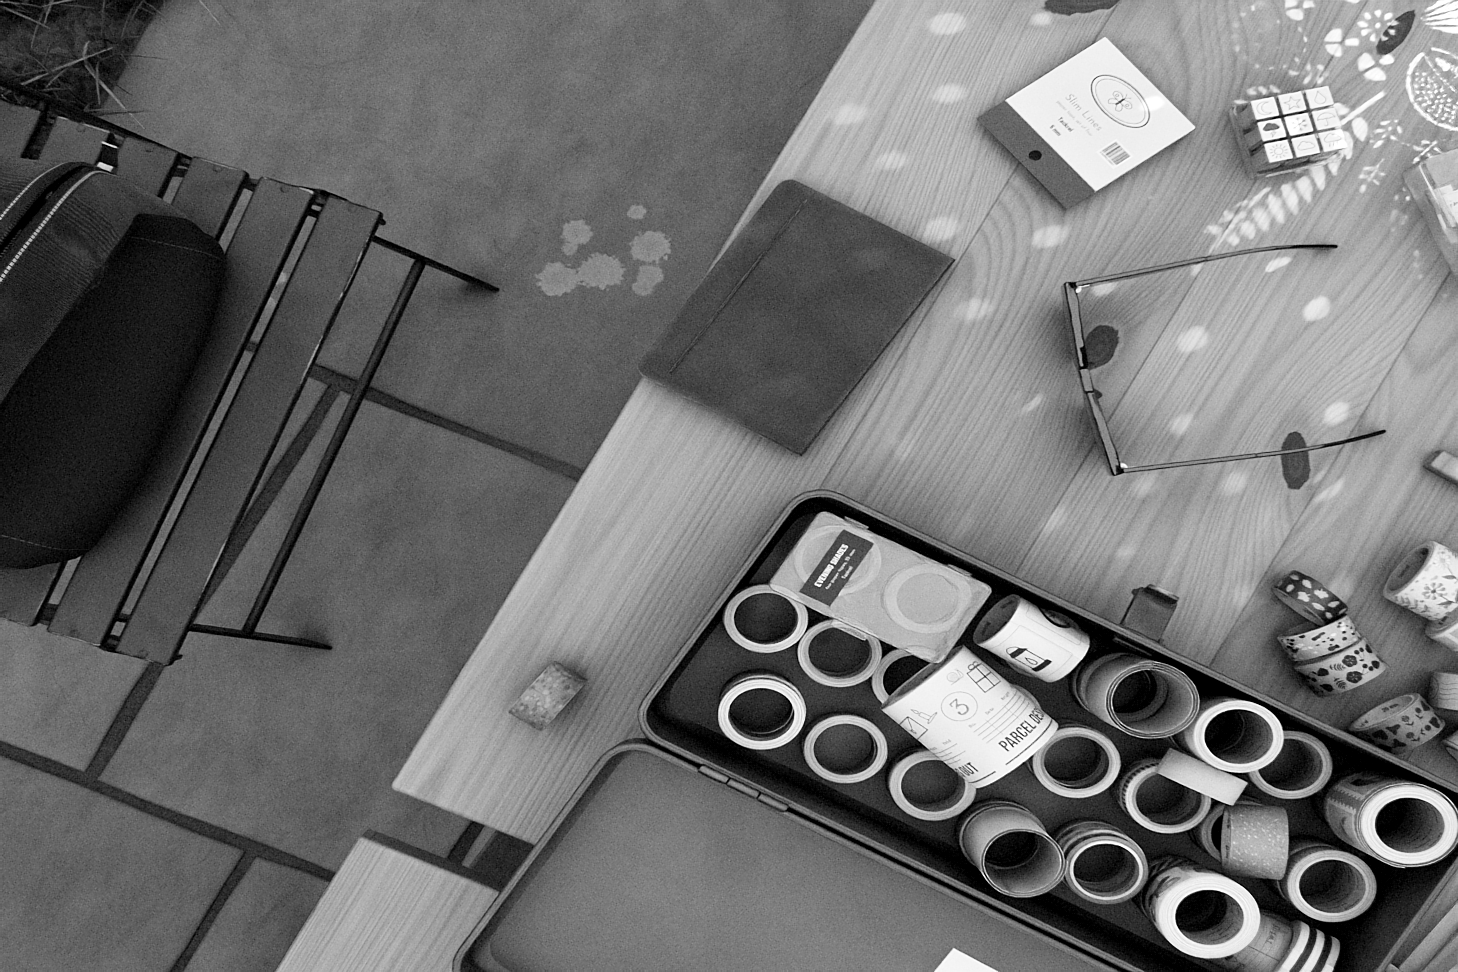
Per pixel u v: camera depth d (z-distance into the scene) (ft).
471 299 5.762
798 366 3.270
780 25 5.793
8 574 4.258
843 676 3.193
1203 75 3.336
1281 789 3.178
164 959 5.696
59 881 5.704
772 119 5.784
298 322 4.277
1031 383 3.318
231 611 5.730
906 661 3.288
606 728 3.297
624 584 3.306
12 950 5.696
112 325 3.988
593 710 3.299
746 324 3.276
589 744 3.296
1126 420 3.315
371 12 5.796
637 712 3.298
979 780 3.021
